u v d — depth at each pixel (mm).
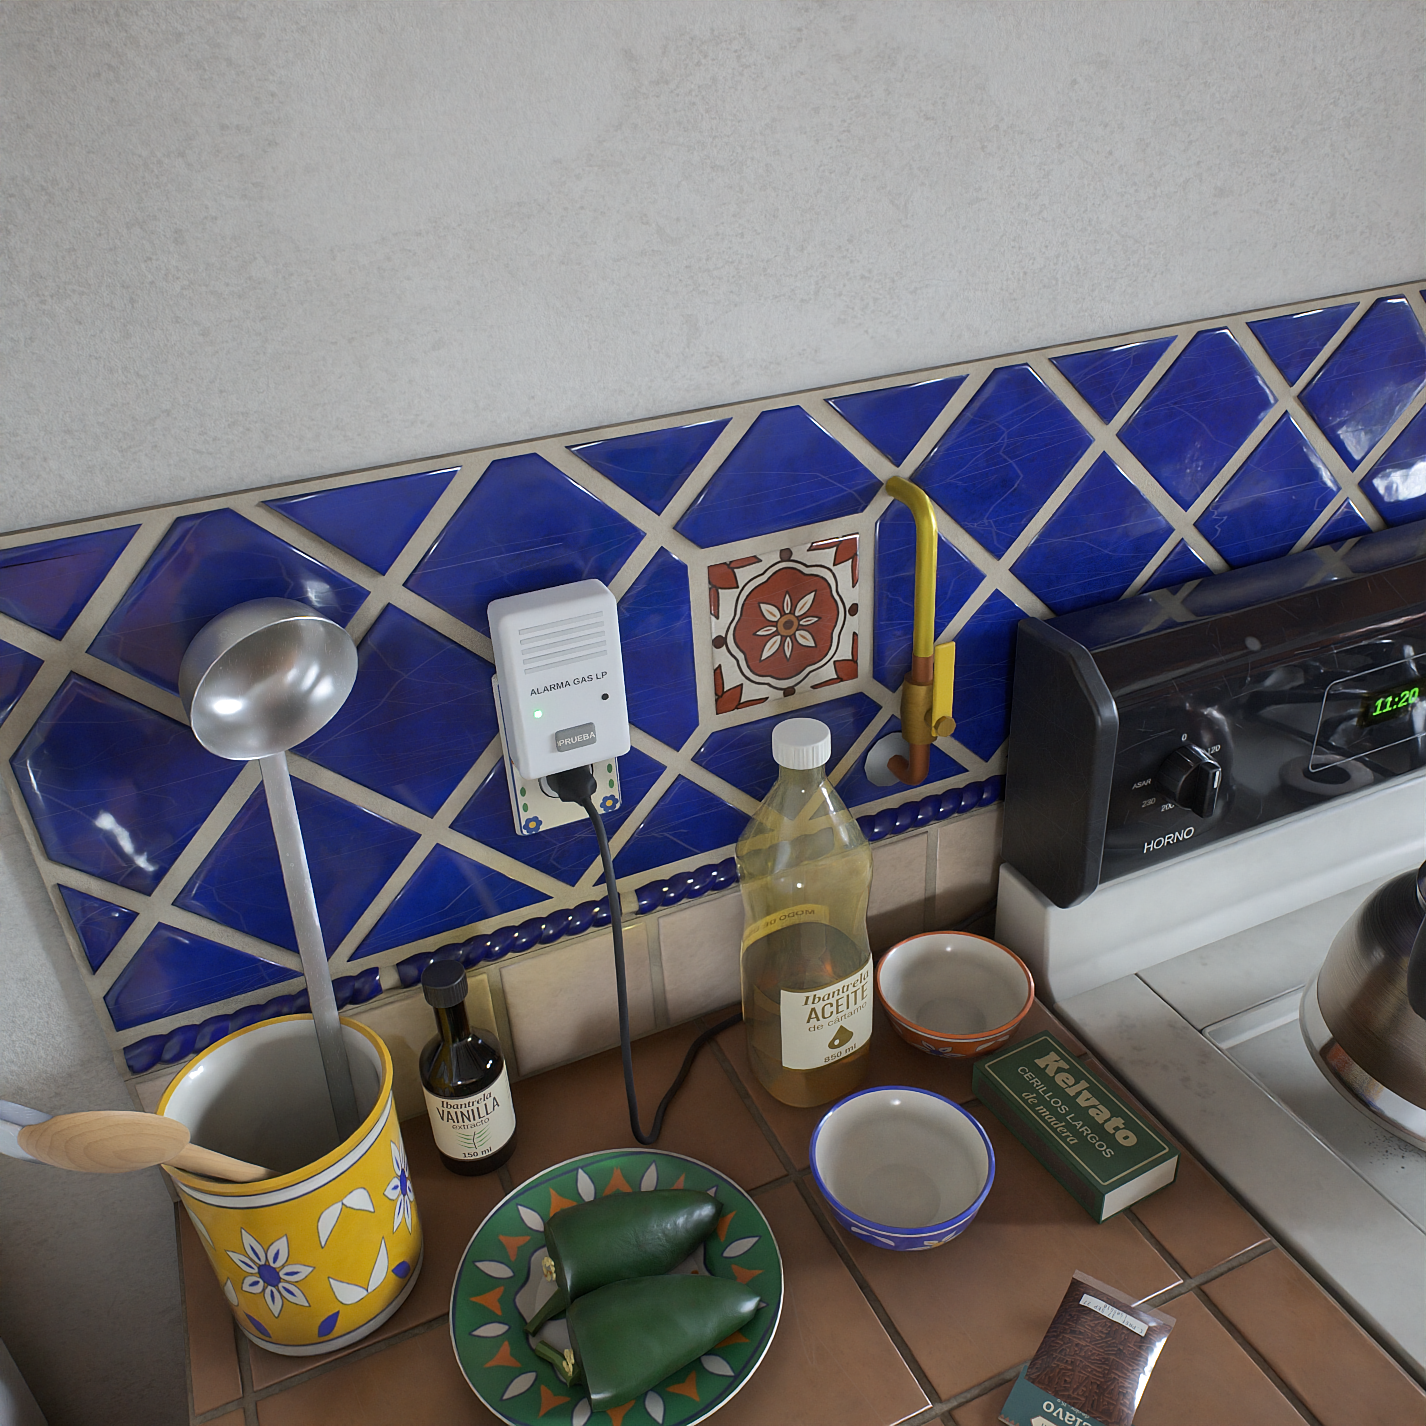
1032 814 883
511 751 725
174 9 532
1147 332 810
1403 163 844
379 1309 705
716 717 806
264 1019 759
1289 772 901
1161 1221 749
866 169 690
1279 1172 781
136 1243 811
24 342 564
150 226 564
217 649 591
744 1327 688
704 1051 891
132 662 638
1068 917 907
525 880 801
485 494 674
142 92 541
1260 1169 784
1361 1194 764
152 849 686
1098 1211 746
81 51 526
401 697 706
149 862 689
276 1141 752
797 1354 688
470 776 750
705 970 898
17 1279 785
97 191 550
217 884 712
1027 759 871
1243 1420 644
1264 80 770
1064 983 926
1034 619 844
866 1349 689
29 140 532
